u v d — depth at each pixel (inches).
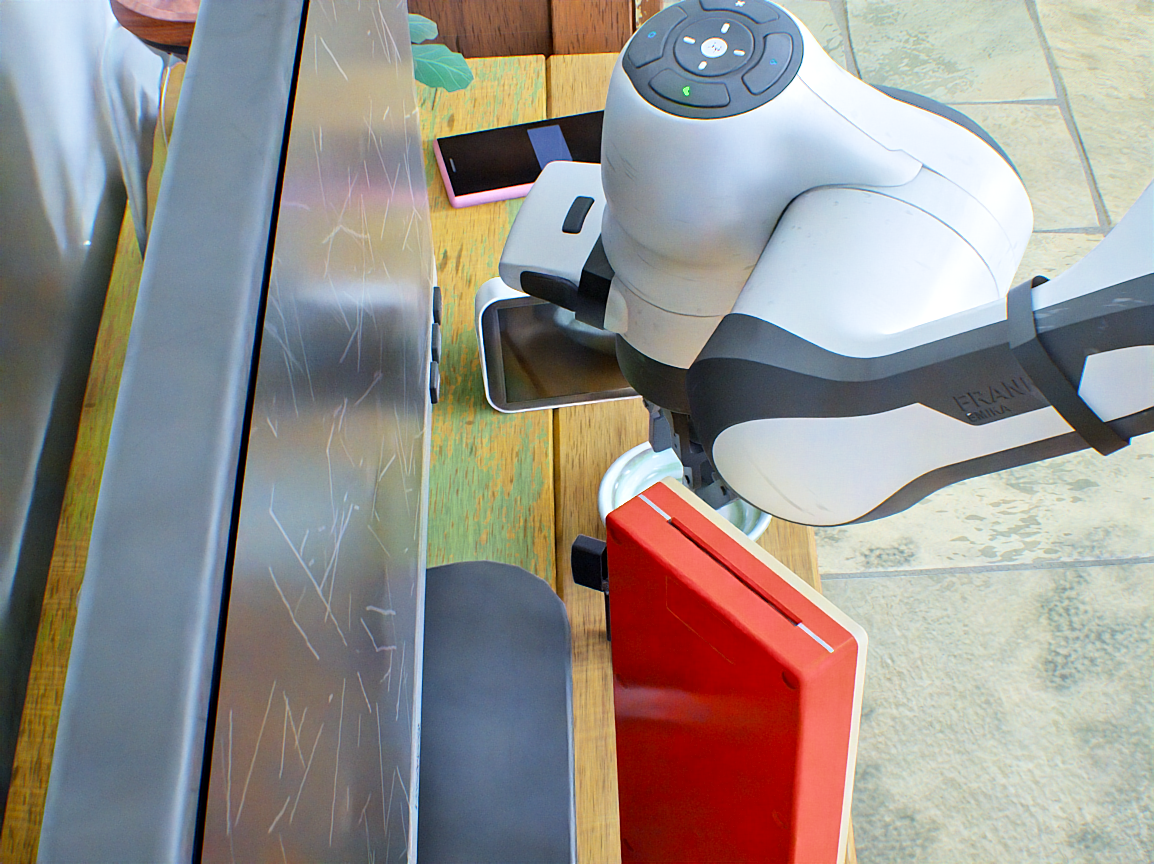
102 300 55.38
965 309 31.49
